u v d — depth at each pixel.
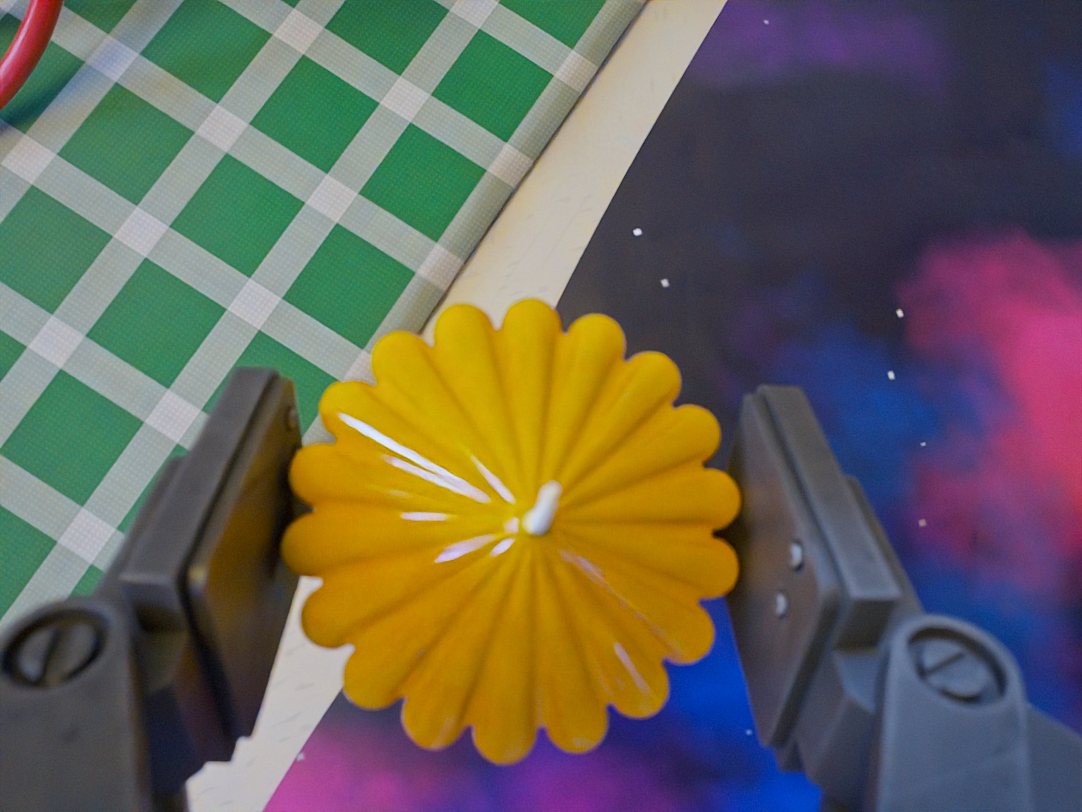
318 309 0.217
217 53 0.224
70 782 0.063
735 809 0.215
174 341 0.211
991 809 0.065
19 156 0.213
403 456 0.099
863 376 0.237
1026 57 0.260
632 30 0.244
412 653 0.098
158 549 0.080
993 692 0.076
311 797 0.202
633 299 0.231
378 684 0.100
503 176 0.228
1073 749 0.076
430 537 0.095
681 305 0.233
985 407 0.240
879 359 0.238
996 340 0.244
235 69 0.224
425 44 0.232
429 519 0.096
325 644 0.101
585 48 0.237
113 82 0.219
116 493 0.204
